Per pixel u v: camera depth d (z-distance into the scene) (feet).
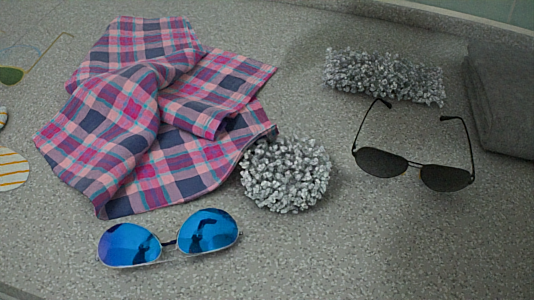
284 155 1.718
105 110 1.856
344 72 2.107
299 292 1.421
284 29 2.473
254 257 1.506
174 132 1.881
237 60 2.217
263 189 1.704
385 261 1.501
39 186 1.684
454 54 2.375
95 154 1.726
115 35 2.306
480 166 1.808
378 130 1.938
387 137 1.910
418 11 2.488
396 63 2.167
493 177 1.767
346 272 1.472
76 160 1.744
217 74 2.134
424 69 2.168
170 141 1.845
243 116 1.957
